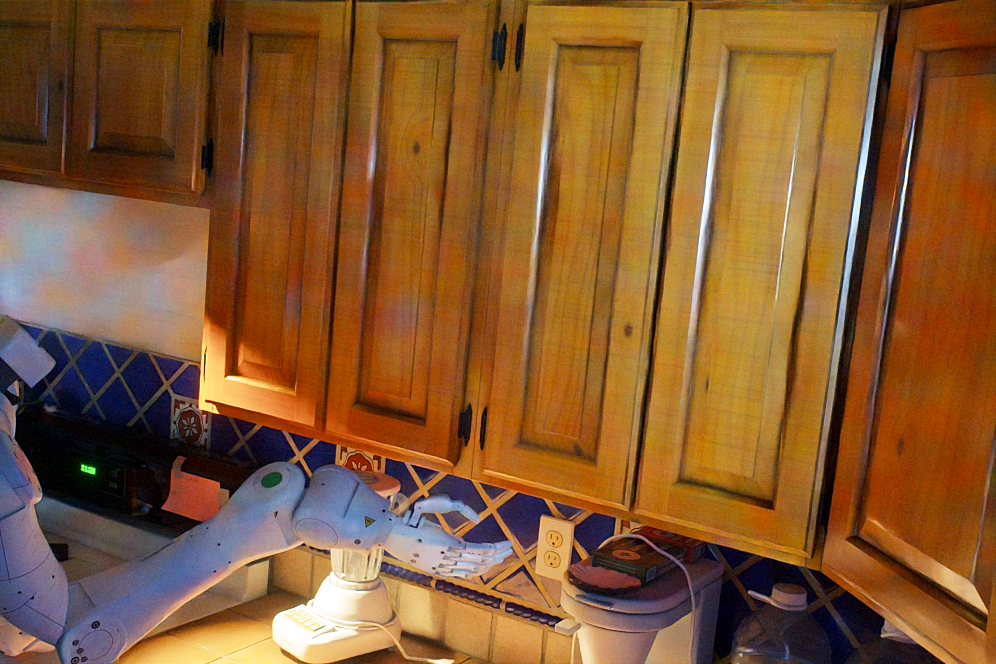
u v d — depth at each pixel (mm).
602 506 1842
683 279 1717
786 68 1619
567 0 1785
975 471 1314
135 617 1574
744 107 1649
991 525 1292
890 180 1509
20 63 2441
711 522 1726
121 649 1576
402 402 2009
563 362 1833
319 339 2084
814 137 1611
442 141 1925
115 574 1594
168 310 2751
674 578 1934
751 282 1665
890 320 1511
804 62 1609
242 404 2194
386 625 2326
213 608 2510
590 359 1813
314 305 2084
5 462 1392
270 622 2453
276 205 2111
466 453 1967
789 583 2013
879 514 1495
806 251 1624
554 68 1803
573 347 1822
